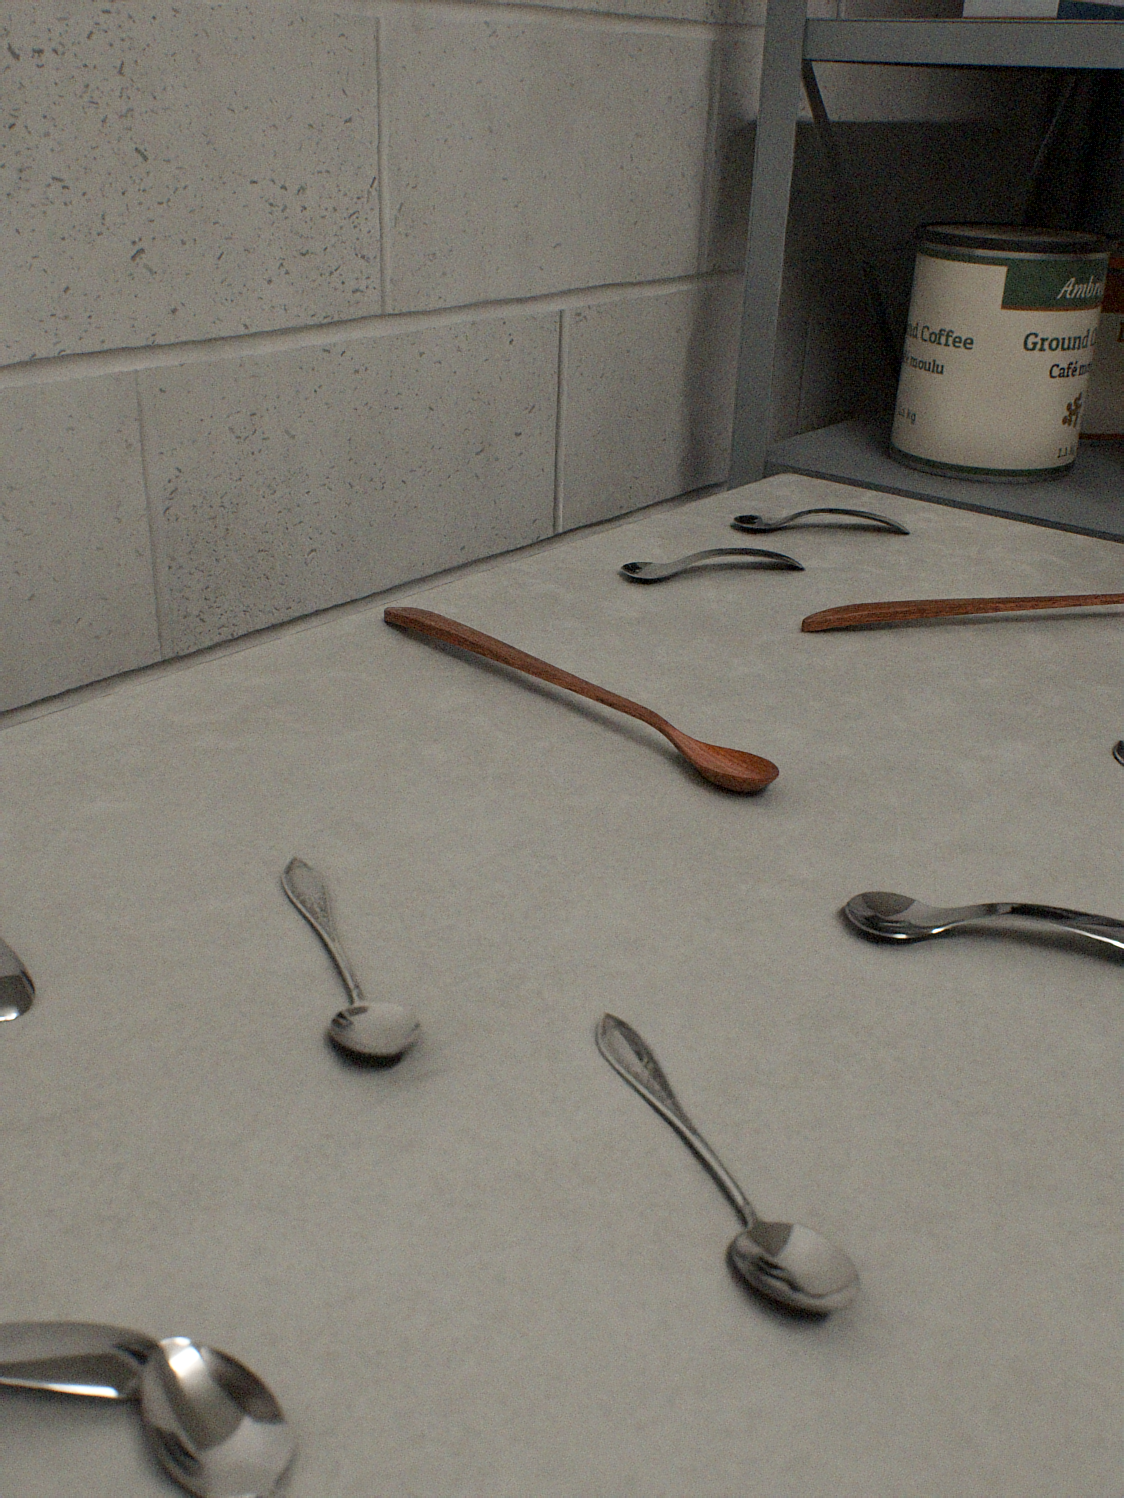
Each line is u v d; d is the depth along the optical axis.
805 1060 0.486
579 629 0.853
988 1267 0.403
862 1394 0.363
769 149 1.158
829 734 0.729
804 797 0.664
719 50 1.223
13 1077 0.463
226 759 0.679
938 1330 0.382
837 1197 0.426
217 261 0.897
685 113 1.212
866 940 0.555
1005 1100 0.470
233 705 0.735
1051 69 1.530
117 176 0.828
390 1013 0.496
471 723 0.726
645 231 1.217
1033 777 0.691
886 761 0.702
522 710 0.742
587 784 0.668
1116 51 0.981
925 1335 0.381
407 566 1.110
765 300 1.202
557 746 0.704
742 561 0.984
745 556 0.995
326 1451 0.342
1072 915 0.546
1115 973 0.540
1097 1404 0.362
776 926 0.562
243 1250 0.399
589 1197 0.423
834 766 0.695
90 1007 0.499
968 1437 0.352
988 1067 0.486
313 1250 0.400
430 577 1.134
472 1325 0.378
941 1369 0.371
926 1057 0.489
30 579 0.860
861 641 0.851
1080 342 1.172
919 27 1.059
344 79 0.932
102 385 0.860
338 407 1.009
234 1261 0.396
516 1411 0.355
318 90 0.918
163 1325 0.375
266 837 0.612
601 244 1.177
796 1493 0.337
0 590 0.847
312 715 0.728
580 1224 0.413
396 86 0.966
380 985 0.516
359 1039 0.483
